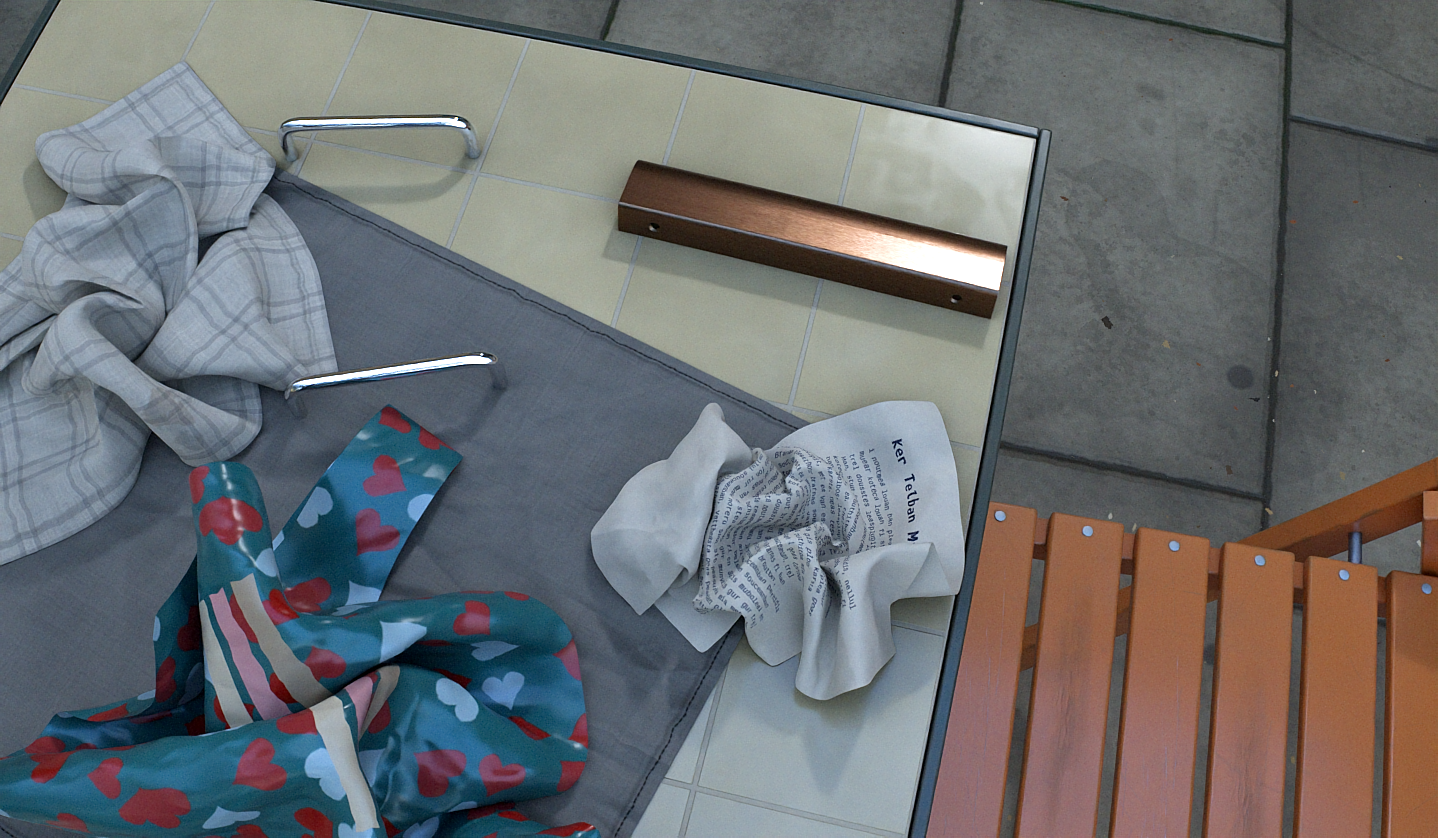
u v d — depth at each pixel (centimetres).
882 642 69.5
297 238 81.2
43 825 62.2
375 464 72.6
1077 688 96.3
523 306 79.5
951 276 77.9
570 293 79.9
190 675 65.1
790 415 76.6
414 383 77.5
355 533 72.1
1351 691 96.0
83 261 76.9
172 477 75.2
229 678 62.5
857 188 82.8
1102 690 96.3
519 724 68.9
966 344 78.5
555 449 75.8
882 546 68.7
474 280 80.2
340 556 72.3
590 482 75.0
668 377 77.6
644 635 71.6
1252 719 95.3
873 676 68.2
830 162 83.6
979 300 78.2
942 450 73.9
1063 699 96.0
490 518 74.2
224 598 61.9
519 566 73.1
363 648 62.6
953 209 82.2
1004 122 84.8
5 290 79.9
